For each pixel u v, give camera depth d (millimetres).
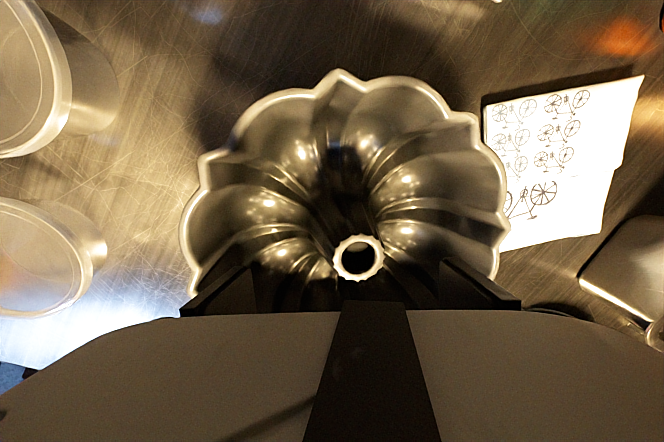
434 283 249
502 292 68
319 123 213
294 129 211
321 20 208
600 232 334
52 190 224
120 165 225
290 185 248
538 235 306
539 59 244
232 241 224
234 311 93
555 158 270
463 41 229
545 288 357
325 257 197
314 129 214
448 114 156
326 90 143
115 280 262
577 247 338
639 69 262
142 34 195
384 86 146
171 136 222
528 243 308
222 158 153
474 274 81
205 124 223
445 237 252
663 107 282
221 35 202
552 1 228
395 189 266
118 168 225
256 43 207
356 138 237
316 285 289
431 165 235
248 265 244
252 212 245
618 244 322
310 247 259
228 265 216
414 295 259
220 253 199
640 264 295
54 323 269
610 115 259
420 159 233
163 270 265
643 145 296
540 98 241
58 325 271
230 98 218
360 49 219
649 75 266
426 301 248
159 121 217
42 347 277
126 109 210
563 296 368
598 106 253
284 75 218
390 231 281
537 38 237
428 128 185
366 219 197
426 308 241
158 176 232
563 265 346
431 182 248
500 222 191
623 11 240
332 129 226
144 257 258
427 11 216
